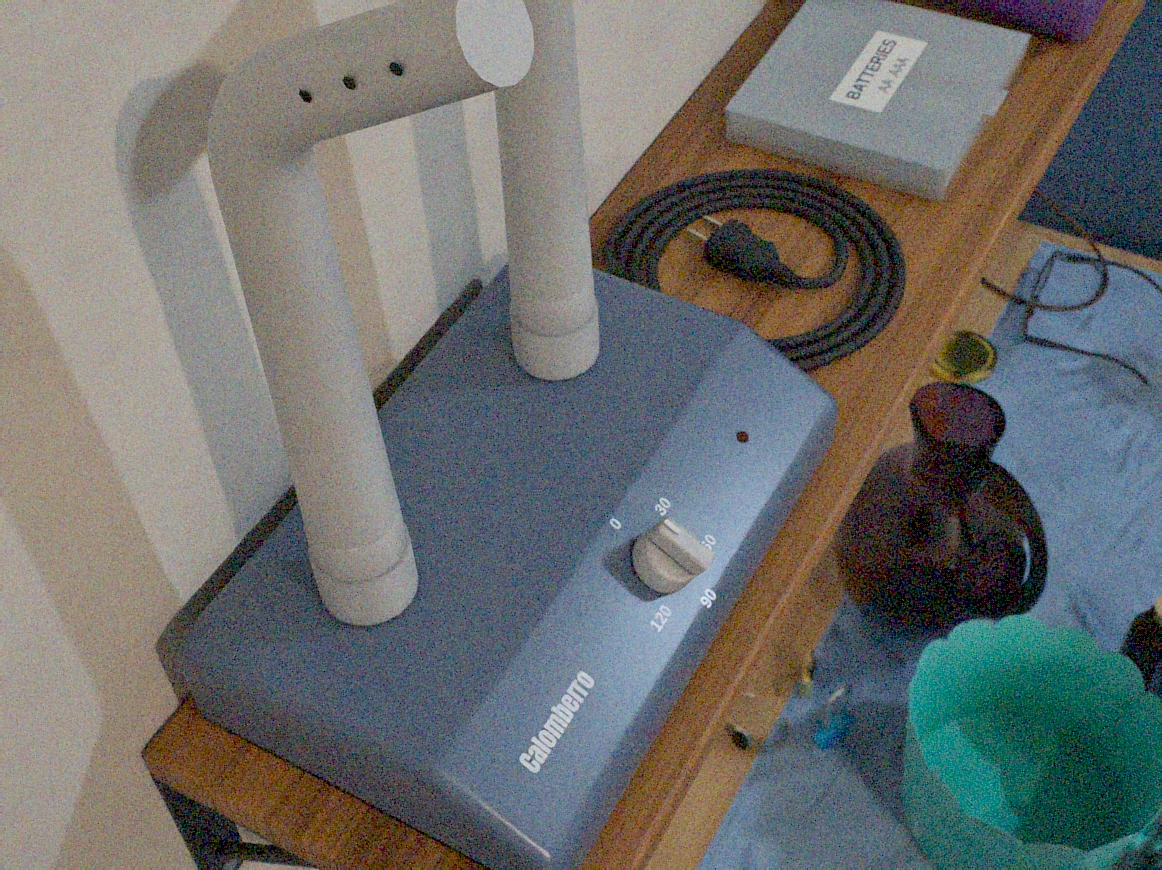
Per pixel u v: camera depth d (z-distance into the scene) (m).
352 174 0.602
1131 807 1.173
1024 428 1.464
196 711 0.624
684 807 1.218
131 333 0.518
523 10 0.355
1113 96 1.580
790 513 0.678
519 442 0.631
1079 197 1.684
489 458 0.626
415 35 0.348
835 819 1.206
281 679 0.560
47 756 0.564
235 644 0.571
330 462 0.505
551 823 0.542
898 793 1.218
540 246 0.598
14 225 0.455
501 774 0.542
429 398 0.649
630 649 0.583
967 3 0.903
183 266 0.529
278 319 0.456
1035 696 1.234
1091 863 1.081
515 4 0.353
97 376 0.511
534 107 0.549
